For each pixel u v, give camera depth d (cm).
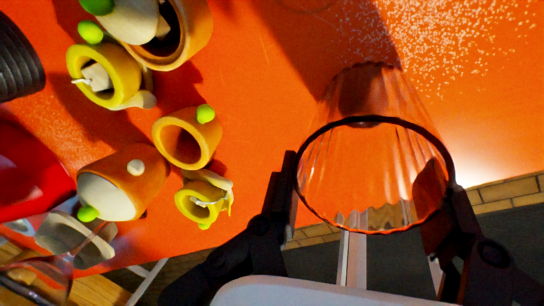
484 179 18.9
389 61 16.2
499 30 13.7
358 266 45.0
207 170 26.6
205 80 21.2
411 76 16.3
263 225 10.1
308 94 19.1
